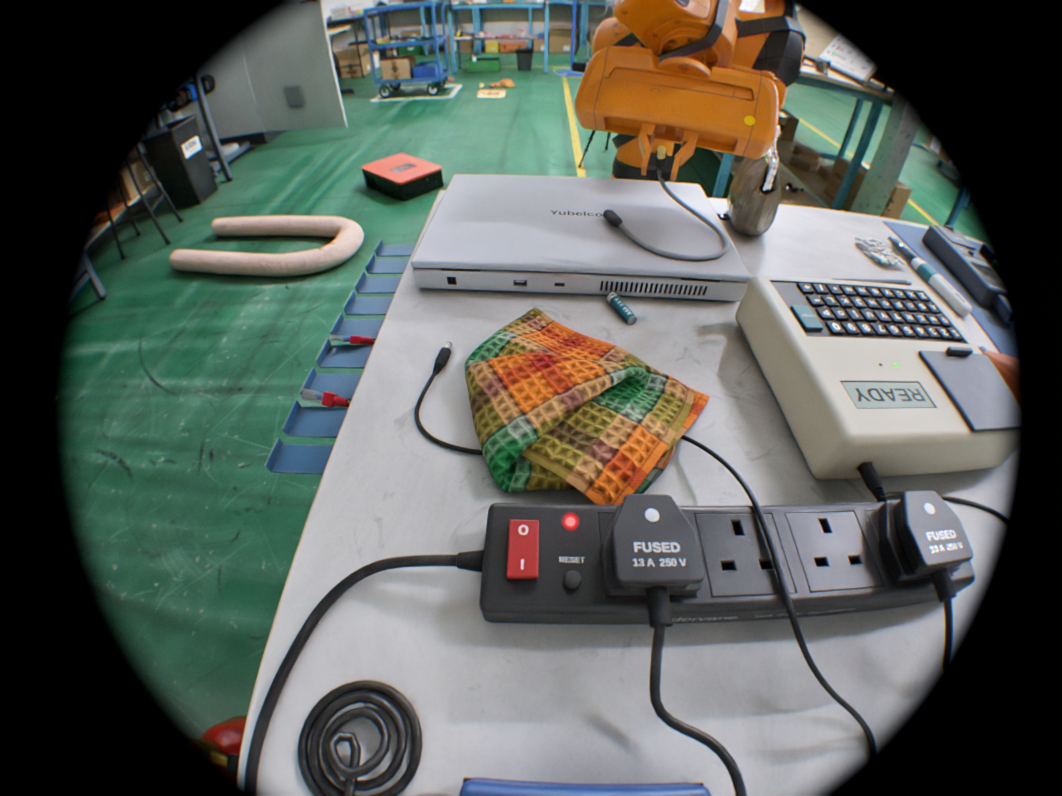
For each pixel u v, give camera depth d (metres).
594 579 0.215
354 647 0.219
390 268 0.552
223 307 1.645
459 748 0.190
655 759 0.187
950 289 0.447
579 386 0.290
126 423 1.240
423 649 0.220
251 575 0.948
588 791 0.158
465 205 0.491
